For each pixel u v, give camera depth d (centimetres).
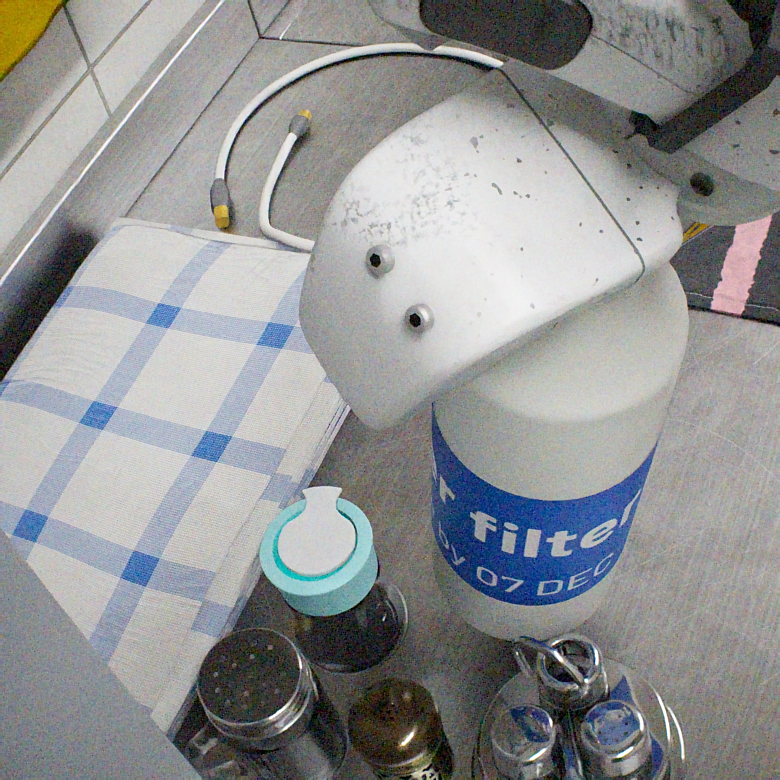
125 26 88.1
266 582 68.2
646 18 21.6
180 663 62.9
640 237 26.9
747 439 67.8
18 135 80.4
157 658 63.1
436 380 27.2
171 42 92.9
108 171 87.2
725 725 57.7
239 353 75.5
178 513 68.7
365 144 89.8
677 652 60.7
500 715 52.5
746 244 76.4
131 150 89.1
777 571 62.3
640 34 22.1
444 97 91.5
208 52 95.1
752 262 75.4
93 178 85.8
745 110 22.6
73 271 85.9
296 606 59.2
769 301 73.2
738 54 21.4
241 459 70.2
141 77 90.7
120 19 87.4
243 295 78.6
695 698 59.0
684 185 28.5
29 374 77.9
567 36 22.8
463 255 26.2
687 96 22.9
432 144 26.8
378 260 26.6
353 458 72.3
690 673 59.9
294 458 69.8
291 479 69.1
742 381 70.3
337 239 27.7
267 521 67.5
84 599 66.4
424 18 23.5
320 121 92.6
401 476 70.9
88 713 21.4
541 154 27.1
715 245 76.8
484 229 26.3
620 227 26.9
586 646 53.8
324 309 29.7
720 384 70.5
